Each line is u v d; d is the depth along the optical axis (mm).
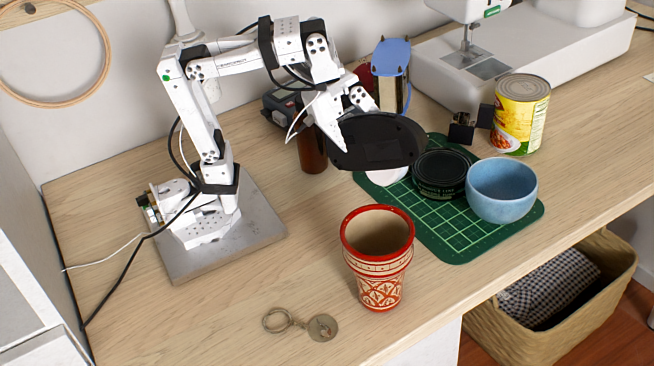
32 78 816
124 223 814
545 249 700
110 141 933
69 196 874
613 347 1407
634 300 1504
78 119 884
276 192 832
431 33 1162
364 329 638
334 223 771
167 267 721
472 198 702
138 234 757
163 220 726
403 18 1124
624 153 820
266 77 1027
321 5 1007
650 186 767
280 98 940
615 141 843
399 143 668
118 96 899
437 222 749
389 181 779
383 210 622
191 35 847
